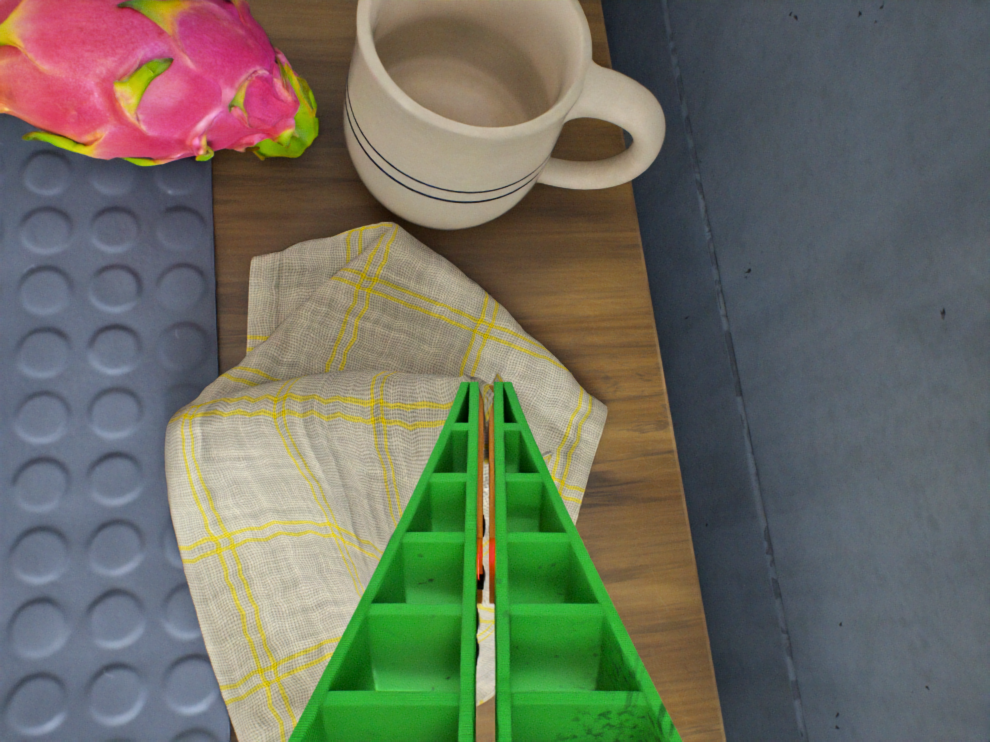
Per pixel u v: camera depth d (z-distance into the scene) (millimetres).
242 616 312
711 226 439
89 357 328
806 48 354
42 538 308
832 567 355
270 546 311
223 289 352
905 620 314
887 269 314
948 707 296
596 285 390
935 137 288
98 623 304
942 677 298
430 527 165
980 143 270
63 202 342
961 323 281
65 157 347
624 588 355
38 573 304
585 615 132
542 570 150
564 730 123
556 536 147
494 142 293
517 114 382
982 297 272
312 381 259
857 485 337
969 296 277
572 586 149
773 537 397
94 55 286
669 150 481
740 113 406
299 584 315
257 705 307
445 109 388
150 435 325
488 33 358
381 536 256
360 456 244
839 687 355
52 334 328
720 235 430
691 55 450
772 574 401
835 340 345
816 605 367
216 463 296
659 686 347
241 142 330
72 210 342
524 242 388
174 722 301
